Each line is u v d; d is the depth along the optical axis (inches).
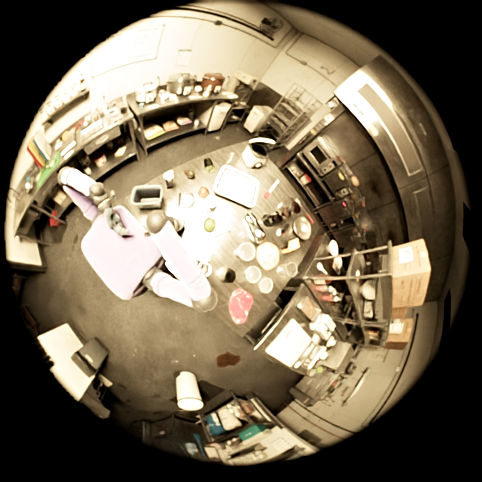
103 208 12.70
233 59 40.52
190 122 70.77
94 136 23.10
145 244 20.49
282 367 65.24
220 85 51.46
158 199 32.99
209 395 41.04
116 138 48.33
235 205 42.33
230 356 56.83
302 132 94.26
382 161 52.13
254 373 57.37
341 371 29.37
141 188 27.18
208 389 43.14
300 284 45.38
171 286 17.56
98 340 28.12
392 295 16.84
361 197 84.60
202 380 45.05
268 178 51.60
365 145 59.72
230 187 41.33
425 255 8.96
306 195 115.71
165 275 20.13
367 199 85.27
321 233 111.83
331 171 80.28
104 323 34.75
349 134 64.61
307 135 72.09
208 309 14.75
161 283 18.60
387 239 82.32
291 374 65.56
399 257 17.45
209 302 14.68
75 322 22.91
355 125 55.19
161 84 37.86
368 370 30.04
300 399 42.39
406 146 18.09
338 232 102.44
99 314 34.98
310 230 50.06
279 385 58.89
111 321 37.45
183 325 53.78
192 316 56.98
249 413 28.64
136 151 53.08
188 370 45.13
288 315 38.65
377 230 87.36
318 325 43.02
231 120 94.27
